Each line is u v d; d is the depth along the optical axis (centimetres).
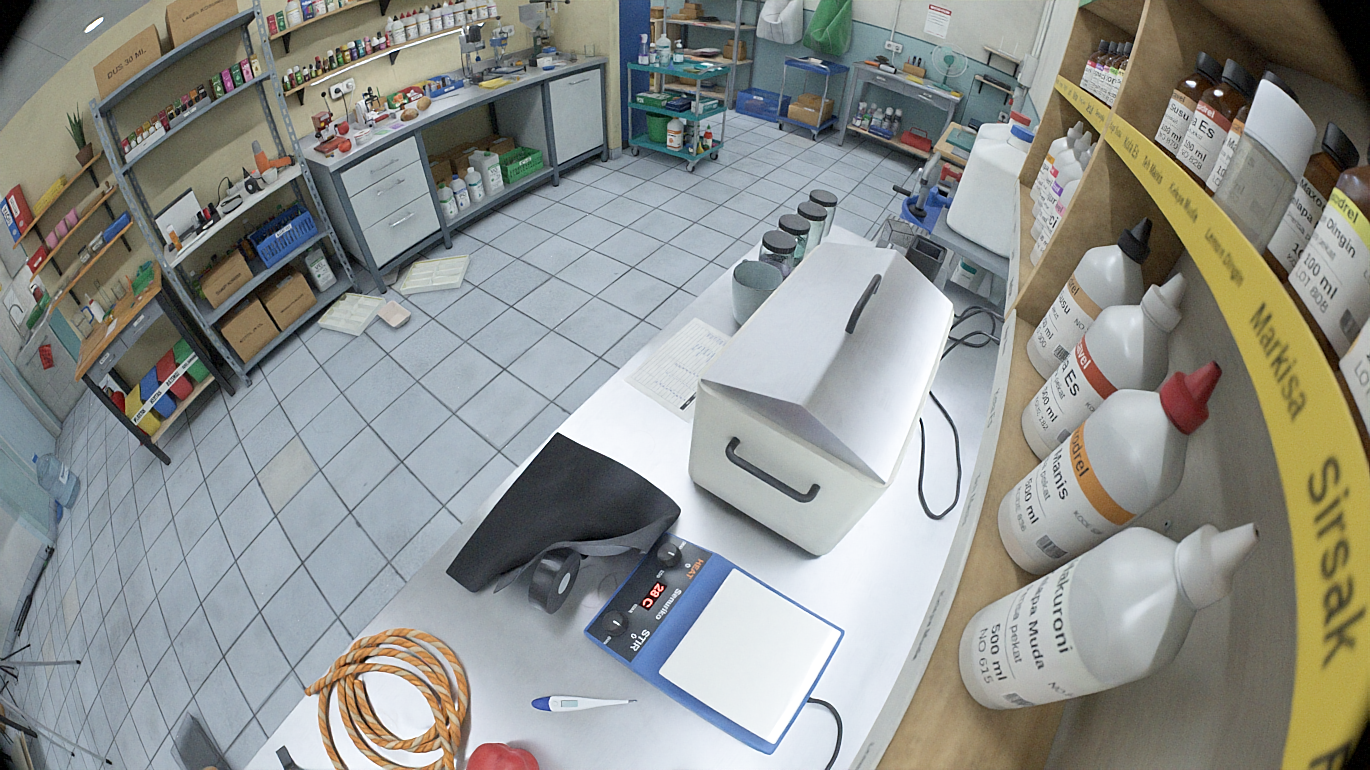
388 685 44.9
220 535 133.9
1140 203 25.6
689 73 252.7
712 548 59.5
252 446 162.5
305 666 111.2
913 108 345.7
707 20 368.0
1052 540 22.4
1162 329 19.5
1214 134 11.7
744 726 38.1
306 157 171.5
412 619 50.8
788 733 44.9
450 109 195.2
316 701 41.3
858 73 314.9
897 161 369.0
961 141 173.8
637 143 317.8
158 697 80.6
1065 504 21.1
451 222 242.6
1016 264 48.7
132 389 138.6
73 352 155.7
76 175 55.8
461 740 42.2
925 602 54.5
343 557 138.3
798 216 92.4
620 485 63.1
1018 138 77.8
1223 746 5.3
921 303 55.4
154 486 140.3
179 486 143.5
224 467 153.9
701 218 274.1
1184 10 10.0
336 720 40.4
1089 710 16.8
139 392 129.0
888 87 308.7
